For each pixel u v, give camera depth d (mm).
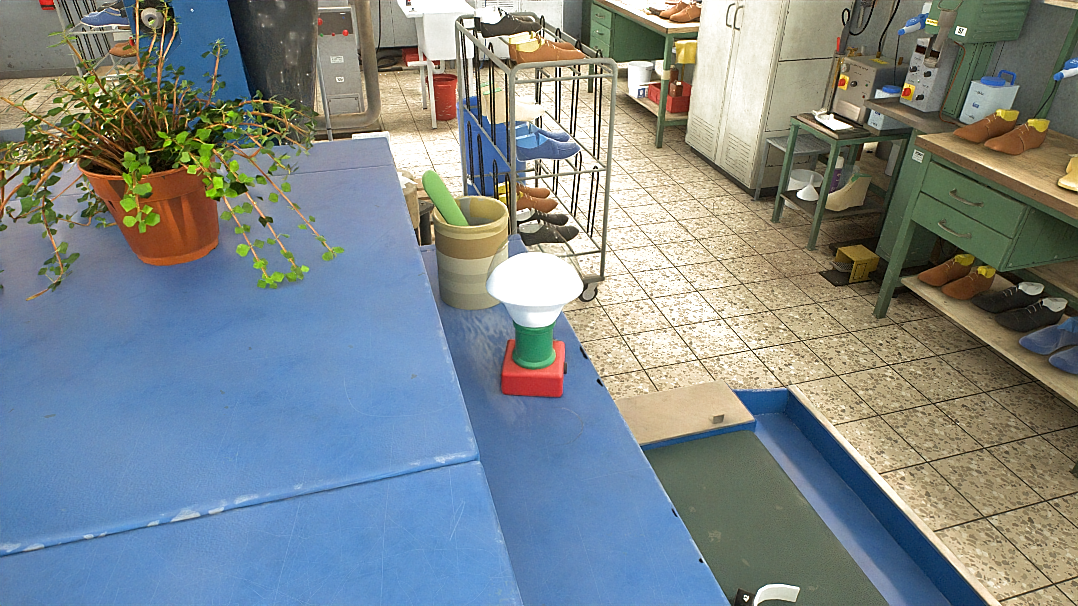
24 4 6208
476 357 865
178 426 482
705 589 590
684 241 3778
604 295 3294
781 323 3104
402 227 750
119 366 539
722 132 4431
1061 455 2418
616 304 3227
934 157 2715
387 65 6960
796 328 3072
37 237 722
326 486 440
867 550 1267
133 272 663
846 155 3940
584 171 2842
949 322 3124
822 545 1154
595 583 593
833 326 3088
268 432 478
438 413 496
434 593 375
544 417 772
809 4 3691
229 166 579
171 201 635
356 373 534
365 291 637
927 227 2788
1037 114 2681
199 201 658
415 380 528
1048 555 2063
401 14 5441
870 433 2503
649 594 585
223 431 478
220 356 551
